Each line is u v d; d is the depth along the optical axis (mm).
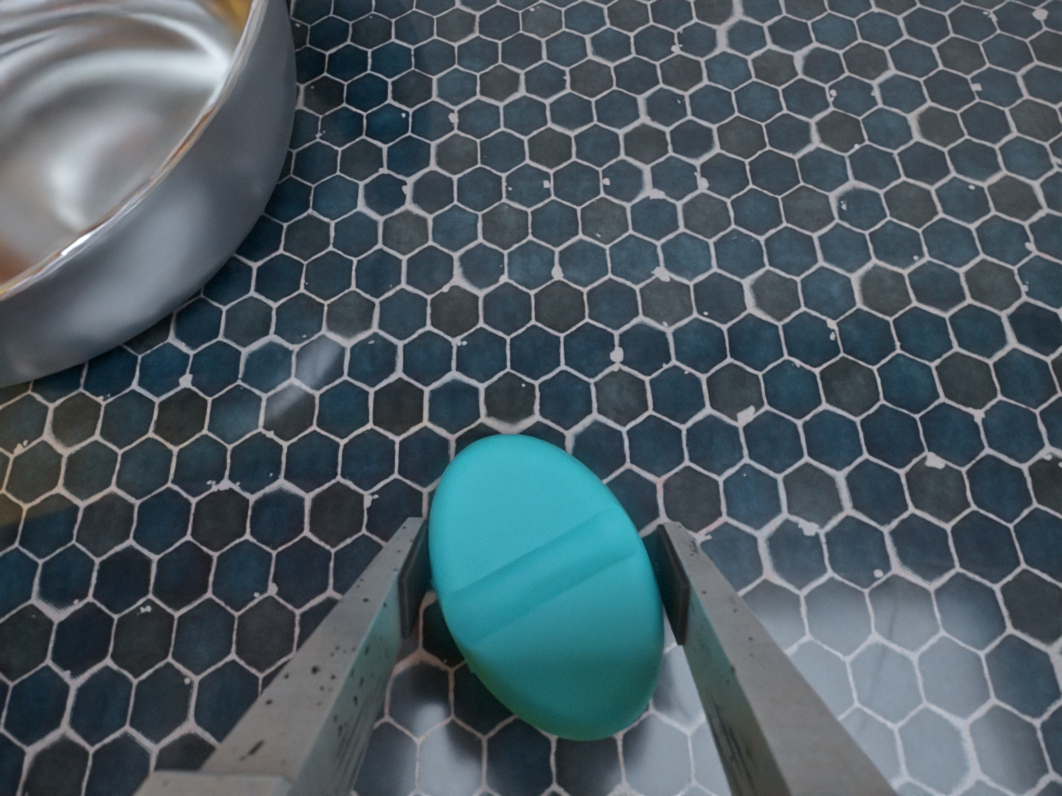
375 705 120
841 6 251
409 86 246
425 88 246
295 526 186
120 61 256
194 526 188
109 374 207
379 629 122
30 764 167
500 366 202
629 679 137
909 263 208
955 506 179
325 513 187
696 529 180
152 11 263
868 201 217
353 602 124
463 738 164
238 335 210
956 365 194
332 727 95
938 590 171
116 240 150
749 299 206
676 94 239
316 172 233
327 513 187
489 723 165
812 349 199
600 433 192
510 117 238
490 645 141
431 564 152
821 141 227
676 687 166
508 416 195
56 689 173
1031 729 159
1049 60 236
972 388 192
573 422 194
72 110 247
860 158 224
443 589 146
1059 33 240
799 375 196
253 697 170
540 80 244
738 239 214
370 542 183
